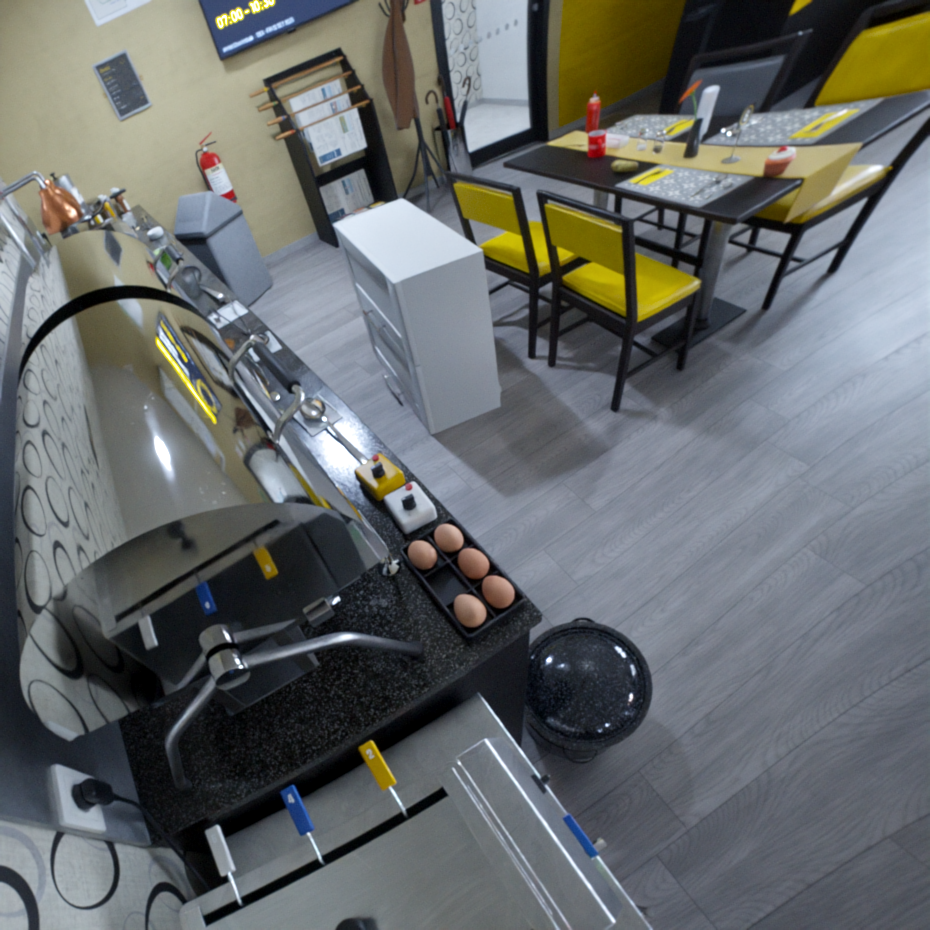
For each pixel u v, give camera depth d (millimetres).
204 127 3132
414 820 510
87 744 715
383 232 2019
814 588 1376
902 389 1681
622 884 1117
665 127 2010
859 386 1741
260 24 2802
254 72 3023
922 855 1015
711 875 1073
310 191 3565
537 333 2507
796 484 1591
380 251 1911
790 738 1181
